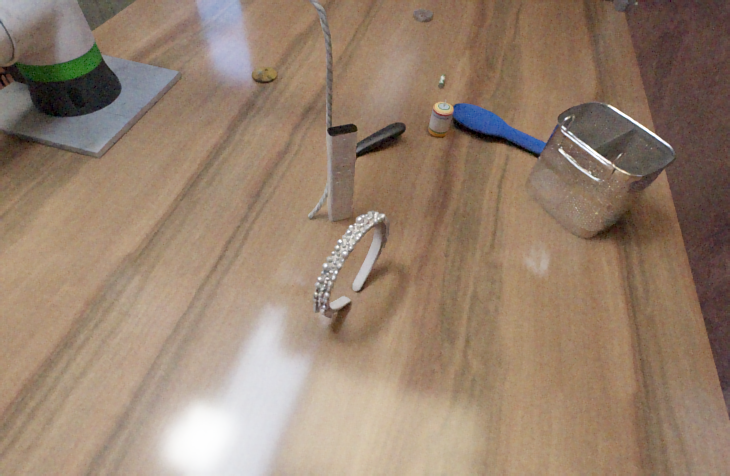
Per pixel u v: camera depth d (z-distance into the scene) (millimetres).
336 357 542
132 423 479
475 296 611
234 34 1022
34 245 616
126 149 752
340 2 1165
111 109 794
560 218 704
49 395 491
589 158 612
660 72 932
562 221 703
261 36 1024
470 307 599
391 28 1092
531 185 733
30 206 660
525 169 788
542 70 1012
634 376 552
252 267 617
